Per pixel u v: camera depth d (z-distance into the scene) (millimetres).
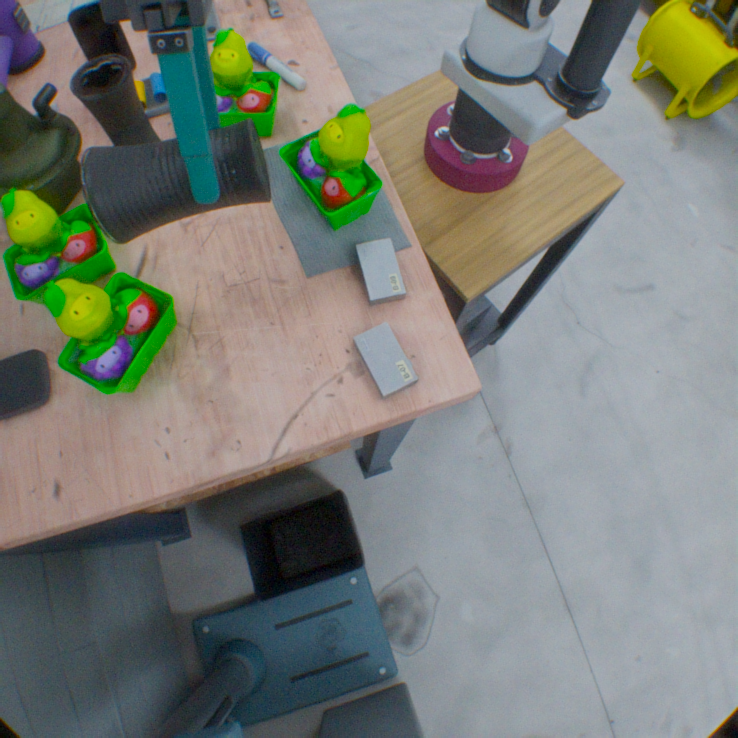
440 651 1138
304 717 1077
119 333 418
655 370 1416
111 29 537
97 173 280
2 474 414
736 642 1123
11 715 492
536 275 1027
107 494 412
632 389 1393
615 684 1101
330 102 585
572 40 1986
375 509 1262
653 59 1755
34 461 420
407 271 498
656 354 1435
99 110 451
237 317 476
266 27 643
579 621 1162
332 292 488
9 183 443
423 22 1994
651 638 1141
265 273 495
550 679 1111
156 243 506
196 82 230
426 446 1324
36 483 413
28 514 402
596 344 1444
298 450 431
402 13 2017
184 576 1191
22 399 426
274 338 468
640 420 1358
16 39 571
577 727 1064
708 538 1234
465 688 1106
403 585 1195
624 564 1213
